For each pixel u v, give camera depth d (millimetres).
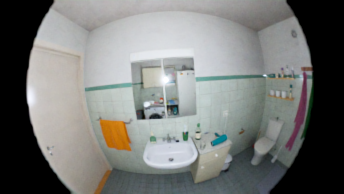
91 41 881
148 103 831
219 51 999
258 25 797
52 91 342
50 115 254
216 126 1054
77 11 343
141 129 997
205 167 738
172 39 958
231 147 1115
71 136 515
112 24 890
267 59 963
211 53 994
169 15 932
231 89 1032
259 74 1069
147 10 863
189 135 1037
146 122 995
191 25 957
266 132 842
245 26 999
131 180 847
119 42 921
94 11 534
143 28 928
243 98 1060
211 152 721
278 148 421
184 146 903
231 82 1026
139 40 937
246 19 803
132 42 933
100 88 934
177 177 987
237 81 1032
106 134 852
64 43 425
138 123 990
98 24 813
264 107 1113
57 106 404
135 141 1004
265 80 1083
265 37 850
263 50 1014
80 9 352
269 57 898
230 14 833
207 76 1003
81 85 839
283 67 588
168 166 596
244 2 478
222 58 1007
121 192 522
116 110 965
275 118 741
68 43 498
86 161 570
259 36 1001
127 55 940
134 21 911
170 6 833
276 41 604
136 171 1045
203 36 975
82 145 655
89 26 746
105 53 917
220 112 1044
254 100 1081
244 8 587
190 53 803
